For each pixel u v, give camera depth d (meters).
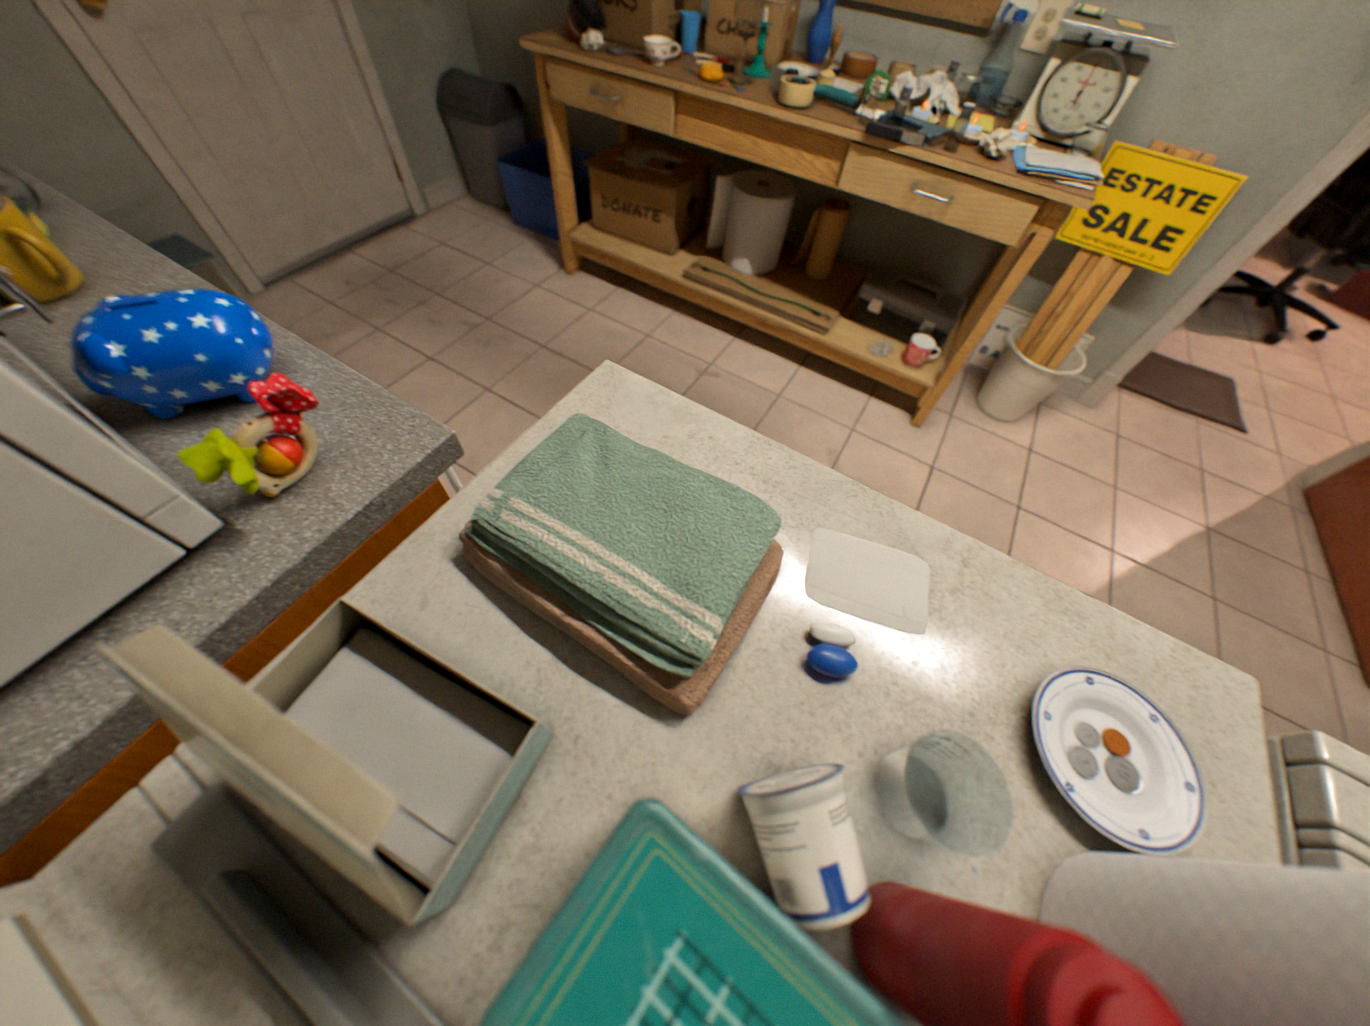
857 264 2.086
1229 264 1.451
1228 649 1.365
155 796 0.294
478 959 0.262
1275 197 1.319
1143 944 0.226
